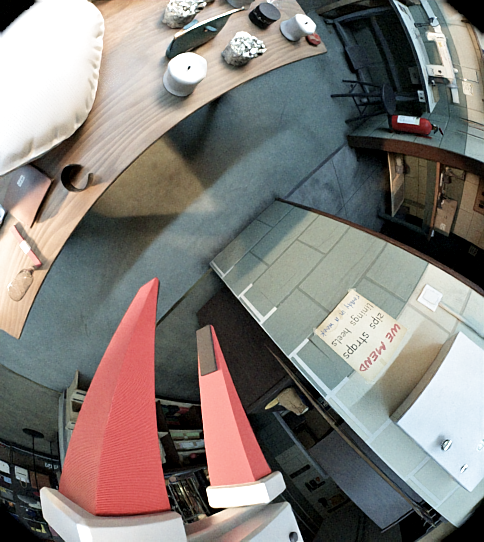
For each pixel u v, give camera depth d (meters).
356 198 1.951
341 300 0.751
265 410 1.000
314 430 5.931
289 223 1.196
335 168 1.587
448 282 0.497
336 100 1.226
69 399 1.012
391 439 0.354
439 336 0.438
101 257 1.002
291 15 0.234
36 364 0.950
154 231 1.111
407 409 0.315
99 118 0.239
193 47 0.225
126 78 0.220
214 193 1.188
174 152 0.951
